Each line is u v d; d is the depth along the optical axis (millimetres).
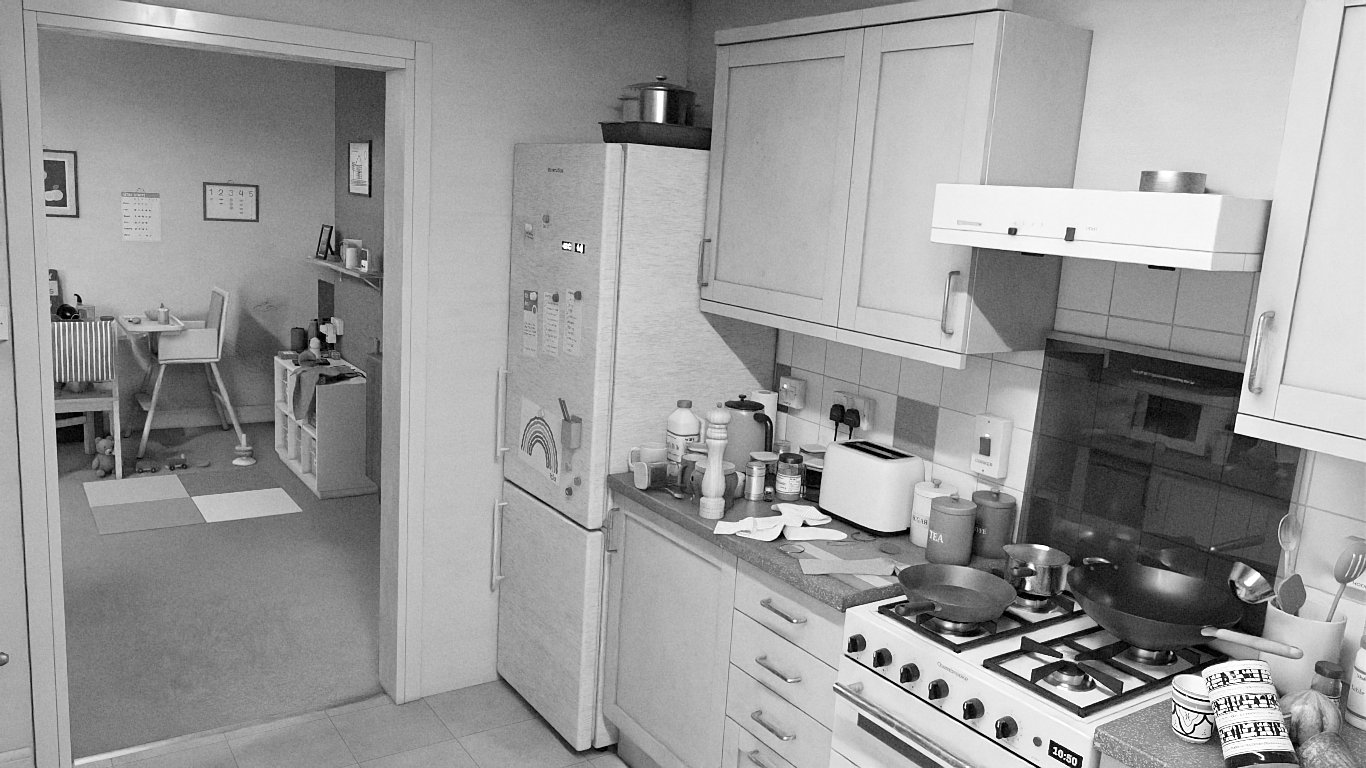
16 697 2808
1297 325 1693
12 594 2757
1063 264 2402
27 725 2836
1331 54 1624
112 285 6411
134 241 6434
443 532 3427
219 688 3465
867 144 2471
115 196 6332
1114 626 1953
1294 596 1802
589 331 2949
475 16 3167
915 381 2800
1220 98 2089
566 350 3068
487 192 3294
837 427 2999
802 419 3196
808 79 2644
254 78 6644
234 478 5747
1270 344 1722
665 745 2879
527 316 3275
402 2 3038
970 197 2046
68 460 5895
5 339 2623
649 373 3030
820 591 2256
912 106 2358
